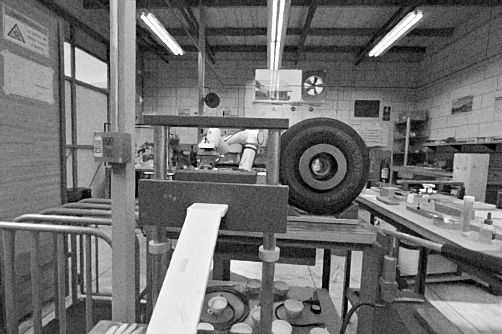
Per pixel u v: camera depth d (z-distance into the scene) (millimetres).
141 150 4152
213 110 4931
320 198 998
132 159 887
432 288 1945
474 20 3375
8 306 1041
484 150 3135
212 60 4683
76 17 3257
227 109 4909
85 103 3621
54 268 1427
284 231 647
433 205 1078
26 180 1371
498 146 2947
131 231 901
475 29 3326
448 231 707
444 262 1867
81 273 1609
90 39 3667
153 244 701
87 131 3684
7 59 1245
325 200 996
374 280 617
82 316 1477
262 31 3974
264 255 674
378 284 604
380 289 604
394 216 916
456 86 3652
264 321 698
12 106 1280
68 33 3267
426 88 4352
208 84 4900
